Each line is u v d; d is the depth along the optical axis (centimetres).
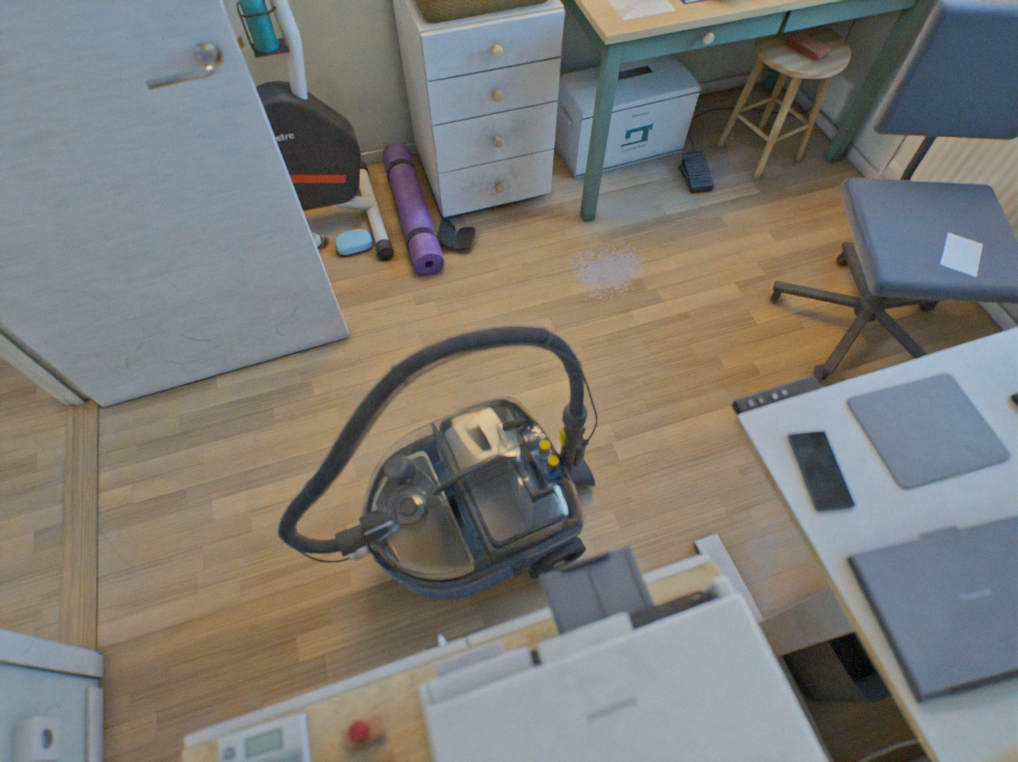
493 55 178.9
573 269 224.0
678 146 254.3
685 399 196.7
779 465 109.6
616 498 179.5
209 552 170.1
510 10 176.8
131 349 176.2
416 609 163.1
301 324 193.1
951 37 149.1
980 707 90.3
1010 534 101.1
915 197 177.0
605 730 71.5
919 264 163.9
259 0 162.6
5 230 134.5
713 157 256.1
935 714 89.8
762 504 179.1
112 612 161.8
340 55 213.0
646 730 71.5
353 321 211.0
